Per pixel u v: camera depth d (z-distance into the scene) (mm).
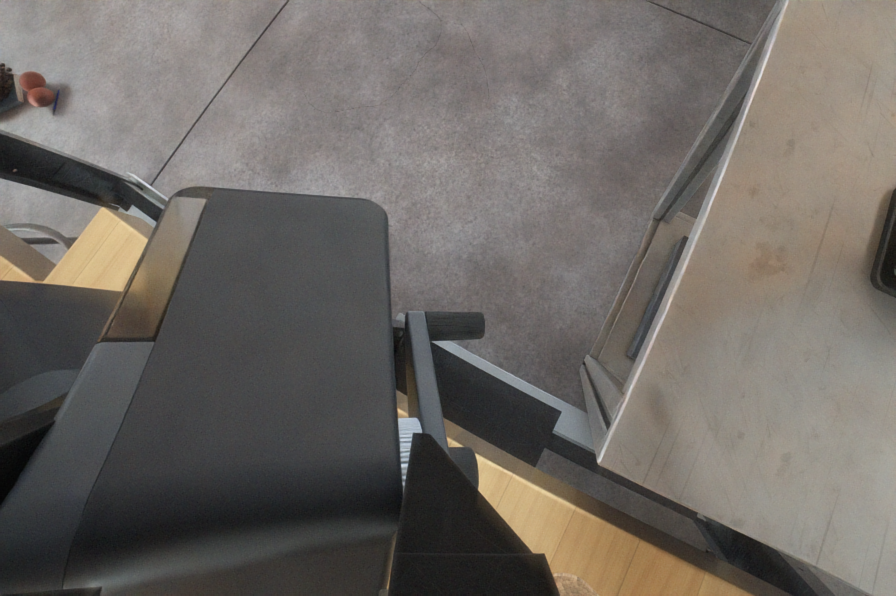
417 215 1333
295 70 1494
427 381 183
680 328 322
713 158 782
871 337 318
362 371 153
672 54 1528
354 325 167
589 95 1474
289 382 142
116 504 106
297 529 117
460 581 72
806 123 378
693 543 1043
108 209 367
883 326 321
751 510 279
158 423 121
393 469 131
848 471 287
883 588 263
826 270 336
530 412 938
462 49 1526
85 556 101
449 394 948
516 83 1485
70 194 1002
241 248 179
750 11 1592
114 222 361
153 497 109
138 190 1107
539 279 1276
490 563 78
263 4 1586
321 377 147
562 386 1177
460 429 344
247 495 116
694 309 326
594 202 1355
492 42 1537
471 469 164
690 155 815
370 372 154
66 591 57
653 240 1171
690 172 870
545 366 1195
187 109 1439
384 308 177
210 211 188
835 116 380
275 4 1586
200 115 1434
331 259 188
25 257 367
